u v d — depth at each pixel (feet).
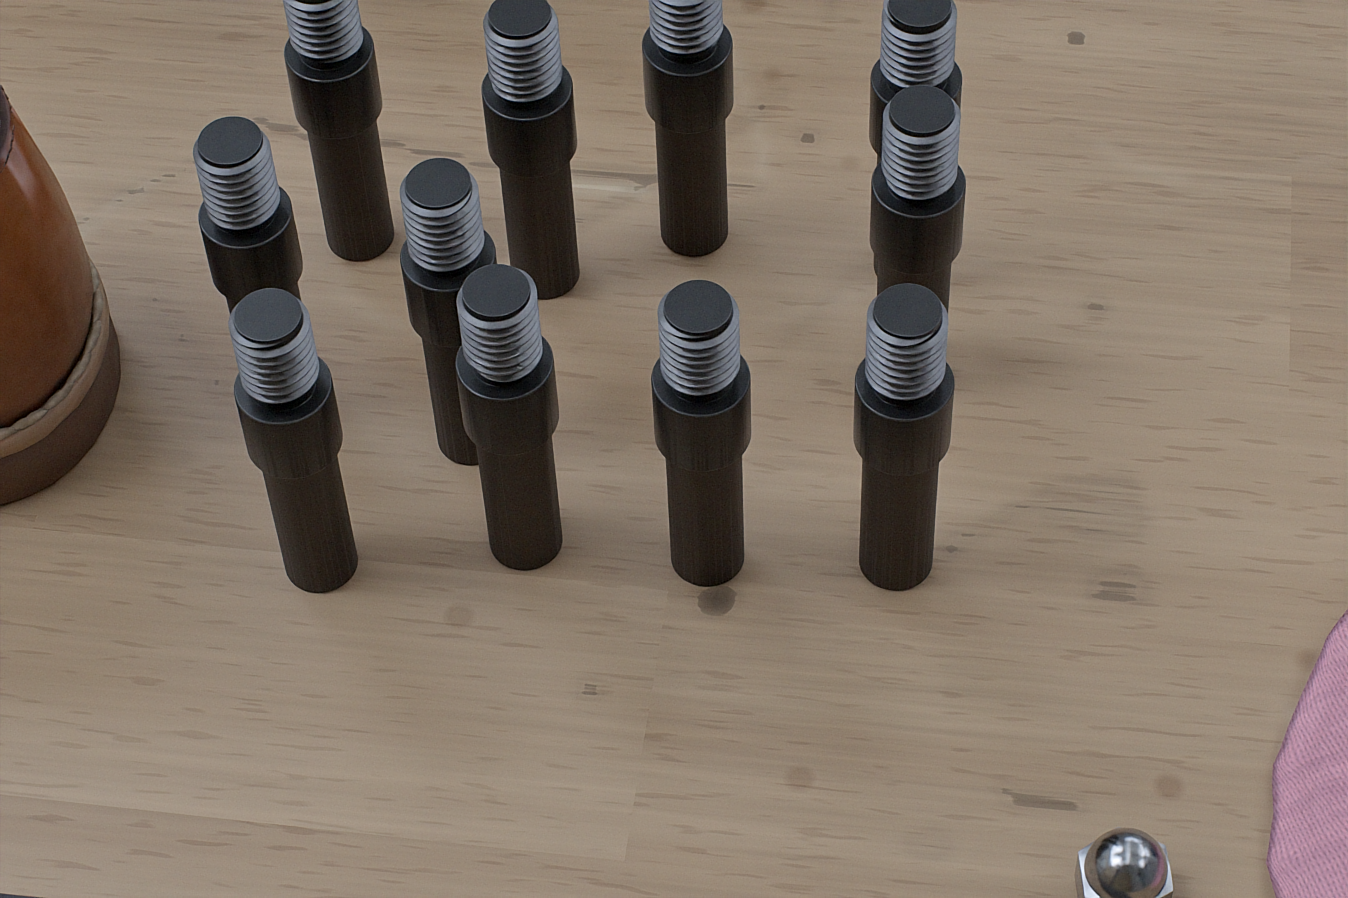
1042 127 1.501
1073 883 1.249
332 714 1.310
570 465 1.386
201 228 1.307
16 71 1.548
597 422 1.400
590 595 1.343
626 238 1.466
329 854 1.269
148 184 1.498
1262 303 1.430
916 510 1.292
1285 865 1.243
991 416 1.395
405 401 1.411
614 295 1.445
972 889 1.249
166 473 1.391
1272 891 1.243
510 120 1.340
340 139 1.393
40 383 1.343
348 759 1.296
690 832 1.269
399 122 1.517
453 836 1.272
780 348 1.423
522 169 1.365
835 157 1.494
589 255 1.461
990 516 1.361
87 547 1.367
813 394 1.406
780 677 1.314
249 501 1.380
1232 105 1.506
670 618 1.334
